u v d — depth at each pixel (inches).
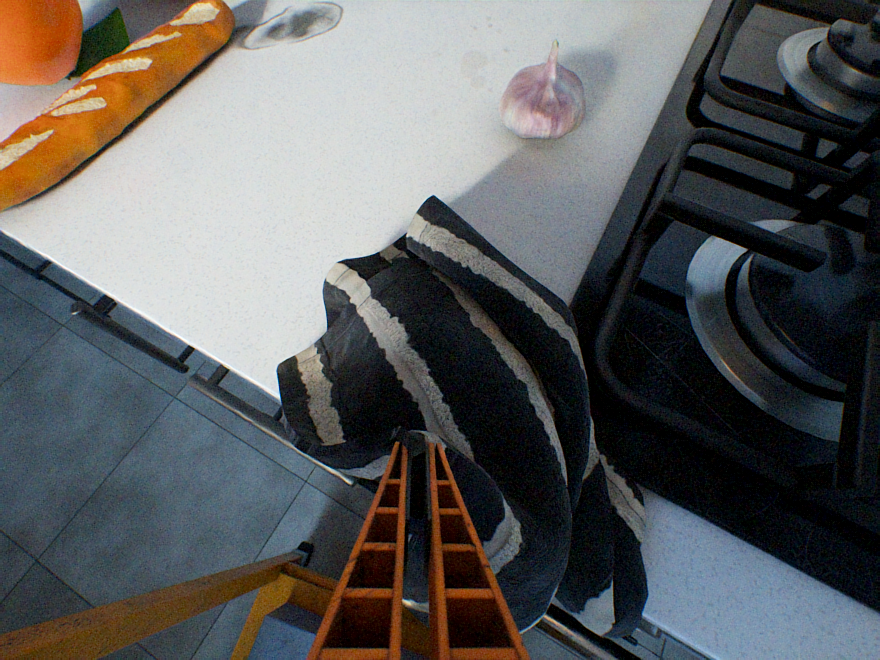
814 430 8.02
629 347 8.81
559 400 6.93
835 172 10.16
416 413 6.58
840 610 7.02
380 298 7.70
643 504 7.29
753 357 8.57
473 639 3.11
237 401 12.50
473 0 14.79
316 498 40.17
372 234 10.32
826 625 6.93
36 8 10.16
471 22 14.21
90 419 43.26
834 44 12.00
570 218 10.59
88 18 14.13
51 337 47.22
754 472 7.74
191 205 10.67
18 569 37.43
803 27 13.85
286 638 25.18
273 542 38.52
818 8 11.98
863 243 8.84
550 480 6.40
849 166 11.13
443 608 2.88
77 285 50.18
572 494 6.84
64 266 9.86
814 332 7.91
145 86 11.60
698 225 8.52
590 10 14.58
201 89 12.61
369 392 6.72
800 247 7.95
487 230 10.40
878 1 13.88
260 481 40.79
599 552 6.74
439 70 13.09
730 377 8.49
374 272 9.03
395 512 3.80
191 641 35.26
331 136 11.79
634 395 7.68
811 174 10.33
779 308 8.15
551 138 11.21
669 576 7.21
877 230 8.28
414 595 6.62
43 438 42.39
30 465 41.26
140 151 11.47
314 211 10.62
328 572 37.52
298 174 11.16
